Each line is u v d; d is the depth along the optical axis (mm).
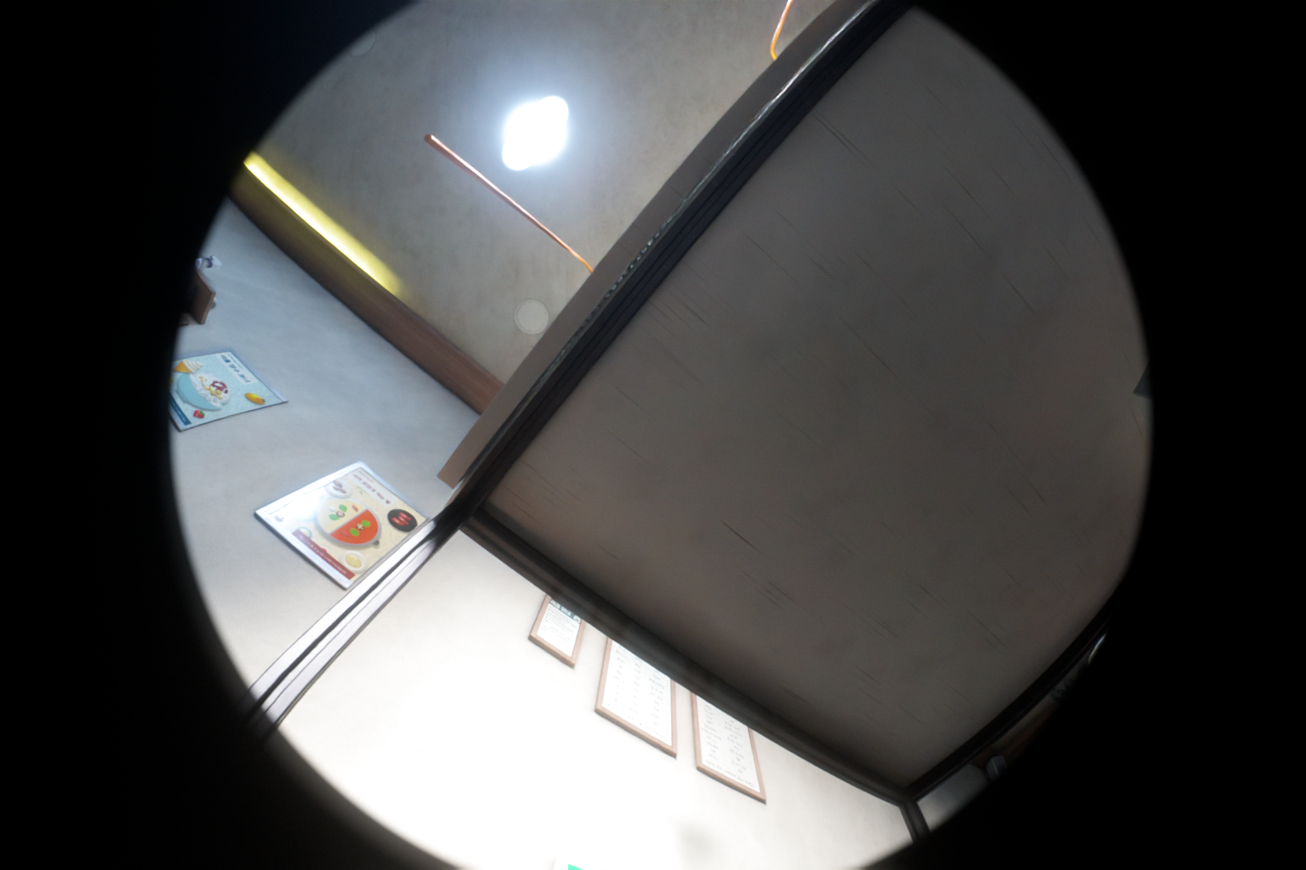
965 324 550
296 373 1496
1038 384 568
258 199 2070
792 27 2030
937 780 711
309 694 740
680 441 589
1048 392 570
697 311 550
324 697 761
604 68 2093
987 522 616
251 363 1342
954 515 613
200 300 1220
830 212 521
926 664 676
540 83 2110
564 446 591
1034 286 537
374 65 2055
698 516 614
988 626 660
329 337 1854
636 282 512
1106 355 556
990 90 477
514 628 1311
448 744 873
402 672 941
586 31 2045
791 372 567
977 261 531
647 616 651
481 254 2315
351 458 1386
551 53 2072
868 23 438
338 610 341
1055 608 656
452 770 828
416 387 2088
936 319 550
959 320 549
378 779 701
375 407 1711
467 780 831
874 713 700
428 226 2278
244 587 801
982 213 517
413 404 1945
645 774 1163
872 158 505
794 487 603
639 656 631
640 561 630
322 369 1637
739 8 2010
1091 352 556
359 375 1803
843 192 515
